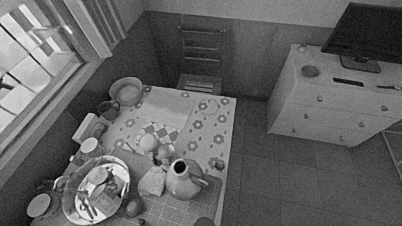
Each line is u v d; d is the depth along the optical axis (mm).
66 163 941
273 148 1732
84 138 898
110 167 903
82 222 742
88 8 821
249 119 1927
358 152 1698
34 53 2641
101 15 980
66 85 908
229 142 980
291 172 1598
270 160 1664
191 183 679
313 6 1188
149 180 851
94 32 897
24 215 771
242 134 1824
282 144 1755
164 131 1020
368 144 1743
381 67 1239
